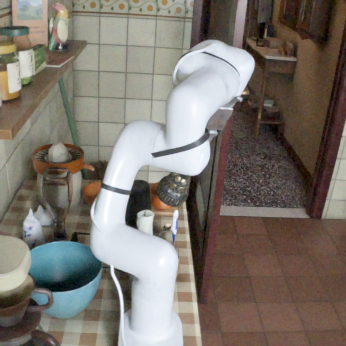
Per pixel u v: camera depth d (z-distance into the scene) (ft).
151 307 2.569
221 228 8.874
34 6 4.097
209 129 3.259
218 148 5.765
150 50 7.685
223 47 2.913
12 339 2.212
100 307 3.251
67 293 2.809
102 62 7.735
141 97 8.065
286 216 9.484
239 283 7.379
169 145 2.449
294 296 7.159
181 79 2.706
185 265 3.798
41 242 3.745
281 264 7.932
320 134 10.419
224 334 6.306
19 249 2.215
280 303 6.987
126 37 7.558
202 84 2.402
